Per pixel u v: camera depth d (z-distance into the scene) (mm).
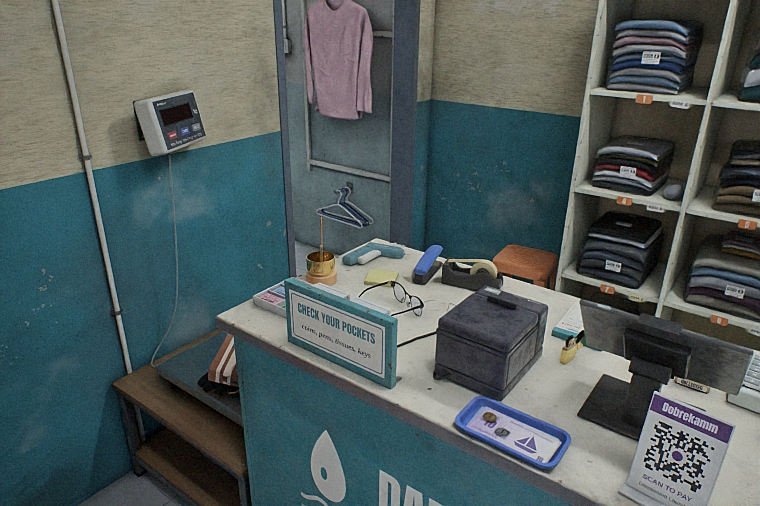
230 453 1576
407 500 1136
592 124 2264
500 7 2640
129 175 1748
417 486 1104
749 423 974
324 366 1110
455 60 2862
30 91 1469
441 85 2954
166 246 1920
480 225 3082
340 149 3517
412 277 1481
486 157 2930
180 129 1707
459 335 1018
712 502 816
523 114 2738
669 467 793
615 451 907
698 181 2150
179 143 1701
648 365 913
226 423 1688
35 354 1652
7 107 1436
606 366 1123
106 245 1726
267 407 1344
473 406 990
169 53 1753
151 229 1857
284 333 1219
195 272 2047
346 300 1057
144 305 1909
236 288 2229
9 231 1512
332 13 3079
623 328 933
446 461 1032
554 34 2533
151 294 1920
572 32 2485
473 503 1025
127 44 1641
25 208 1530
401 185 3094
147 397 1795
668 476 795
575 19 2461
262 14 1999
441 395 1032
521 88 2703
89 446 1875
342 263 1555
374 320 1011
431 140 3098
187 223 1966
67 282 1675
